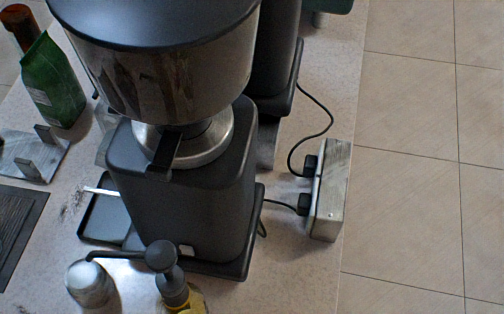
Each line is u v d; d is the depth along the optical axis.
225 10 0.408
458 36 2.505
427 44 2.472
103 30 0.394
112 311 0.842
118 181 0.641
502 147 2.126
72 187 0.977
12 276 0.875
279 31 0.772
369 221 1.926
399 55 2.430
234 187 0.617
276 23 0.756
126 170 0.617
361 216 1.937
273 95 0.913
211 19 0.402
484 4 2.641
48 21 2.547
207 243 0.765
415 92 2.297
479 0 2.659
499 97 2.282
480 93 2.295
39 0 2.638
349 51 1.193
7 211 0.940
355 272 1.810
